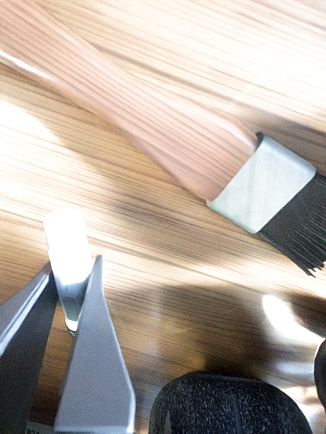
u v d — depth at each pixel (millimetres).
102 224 131
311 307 146
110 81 87
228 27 87
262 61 91
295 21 85
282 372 178
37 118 108
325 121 99
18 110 107
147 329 169
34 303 109
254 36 88
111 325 97
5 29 82
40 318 117
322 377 130
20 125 110
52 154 115
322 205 102
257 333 161
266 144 92
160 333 170
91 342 90
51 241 103
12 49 85
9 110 107
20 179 123
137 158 112
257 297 147
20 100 105
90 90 89
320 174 100
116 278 149
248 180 99
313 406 194
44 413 228
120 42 92
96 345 89
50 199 127
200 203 121
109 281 151
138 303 158
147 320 165
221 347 171
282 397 152
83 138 110
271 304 148
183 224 127
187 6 86
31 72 88
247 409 143
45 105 105
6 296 165
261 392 151
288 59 90
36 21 81
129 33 91
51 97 103
